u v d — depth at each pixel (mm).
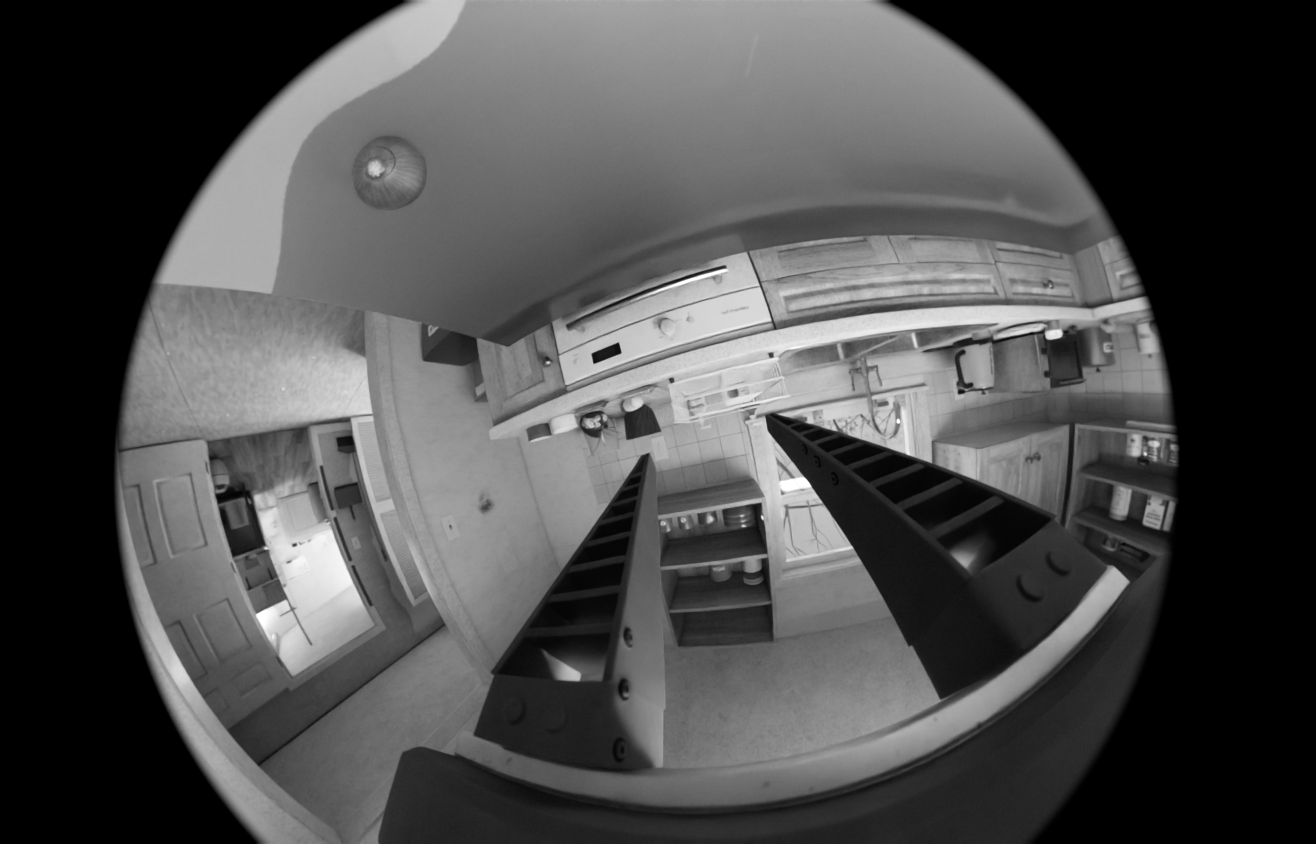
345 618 2366
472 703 849
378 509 1769
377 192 83
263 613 1707
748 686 1095
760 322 538
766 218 313
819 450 62
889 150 122
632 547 58
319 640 1831
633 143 164
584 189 221
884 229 295
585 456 1433
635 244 358
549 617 51
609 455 1391
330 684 958
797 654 1180
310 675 834
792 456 83
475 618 999
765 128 142
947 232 240
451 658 1678
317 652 1588
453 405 1107
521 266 334
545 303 470
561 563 1670
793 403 1081
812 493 1169
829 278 468
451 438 1080
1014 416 656
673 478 1321
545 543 1610
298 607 2436
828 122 114
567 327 614
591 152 167
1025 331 319
